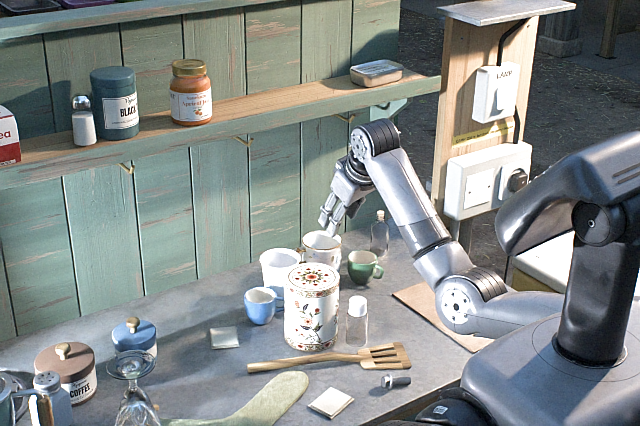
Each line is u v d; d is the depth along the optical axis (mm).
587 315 907
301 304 1488
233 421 1353
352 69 1699
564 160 826
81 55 1425
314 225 1880
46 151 1376
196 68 1445
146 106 1531
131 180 1572
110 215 1575
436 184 1905
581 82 5749
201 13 1522
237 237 1768
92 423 1351
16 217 1470
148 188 1599
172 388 1432
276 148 1737
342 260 1828
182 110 1469
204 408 1388
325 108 1585
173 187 1630
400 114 5129
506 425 872
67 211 1522
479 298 1277
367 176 1448
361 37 1752
